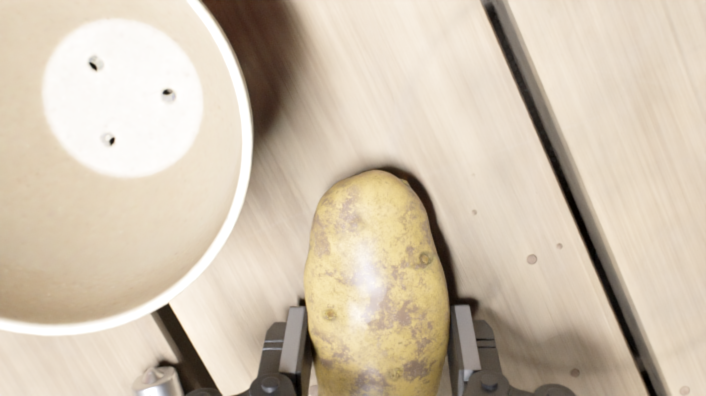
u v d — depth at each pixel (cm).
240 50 25.2
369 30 25.2
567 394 22.2
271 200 26.4
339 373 24.5
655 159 26.7
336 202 24.0
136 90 24.9
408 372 24.4
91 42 24.5
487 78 25.7
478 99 25.9
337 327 24.0
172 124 25.2
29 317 19.9
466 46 25.4
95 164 25.3
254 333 27.5
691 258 27.6
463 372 23.4
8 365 27.5
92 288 21.3
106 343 27.4
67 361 27.5
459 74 25.6
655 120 26.4
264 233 26.6
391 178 24.5
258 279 27.0
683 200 27.1
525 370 28.3
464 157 26.3
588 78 25.9
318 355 24.8
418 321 24.3
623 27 25.6
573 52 25.7
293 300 27.2
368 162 26.2
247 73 25.3
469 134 26.1
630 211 27.1
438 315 24.7
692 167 26.8
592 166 26.6
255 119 25.7
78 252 22.7
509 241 27.1
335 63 25.4
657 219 27.2
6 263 21.4
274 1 24.9
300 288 27.1
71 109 24.9
